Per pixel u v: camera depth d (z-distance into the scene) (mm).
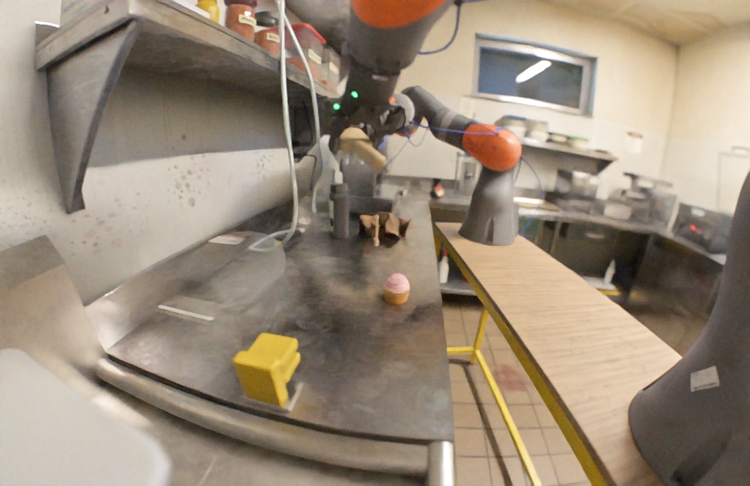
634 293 1780
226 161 728
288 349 350
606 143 2047
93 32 172
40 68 189
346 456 274
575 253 2492
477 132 889
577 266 2540
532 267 815
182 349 407
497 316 599
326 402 351
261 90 744
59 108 227
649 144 1962
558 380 380
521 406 1284
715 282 1045
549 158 2192
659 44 1570
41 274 233
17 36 143
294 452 279
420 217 1364
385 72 324
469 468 978
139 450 109
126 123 383
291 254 843
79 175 271
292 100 958
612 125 1974
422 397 368
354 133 476
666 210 1777
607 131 2004
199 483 239
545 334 496
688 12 1052
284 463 290
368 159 369
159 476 101
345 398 361
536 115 2067
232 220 799
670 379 255
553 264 846
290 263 780
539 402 1298
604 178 2171
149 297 472
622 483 208
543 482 877
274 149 1001
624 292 2041
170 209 542
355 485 273
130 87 369
